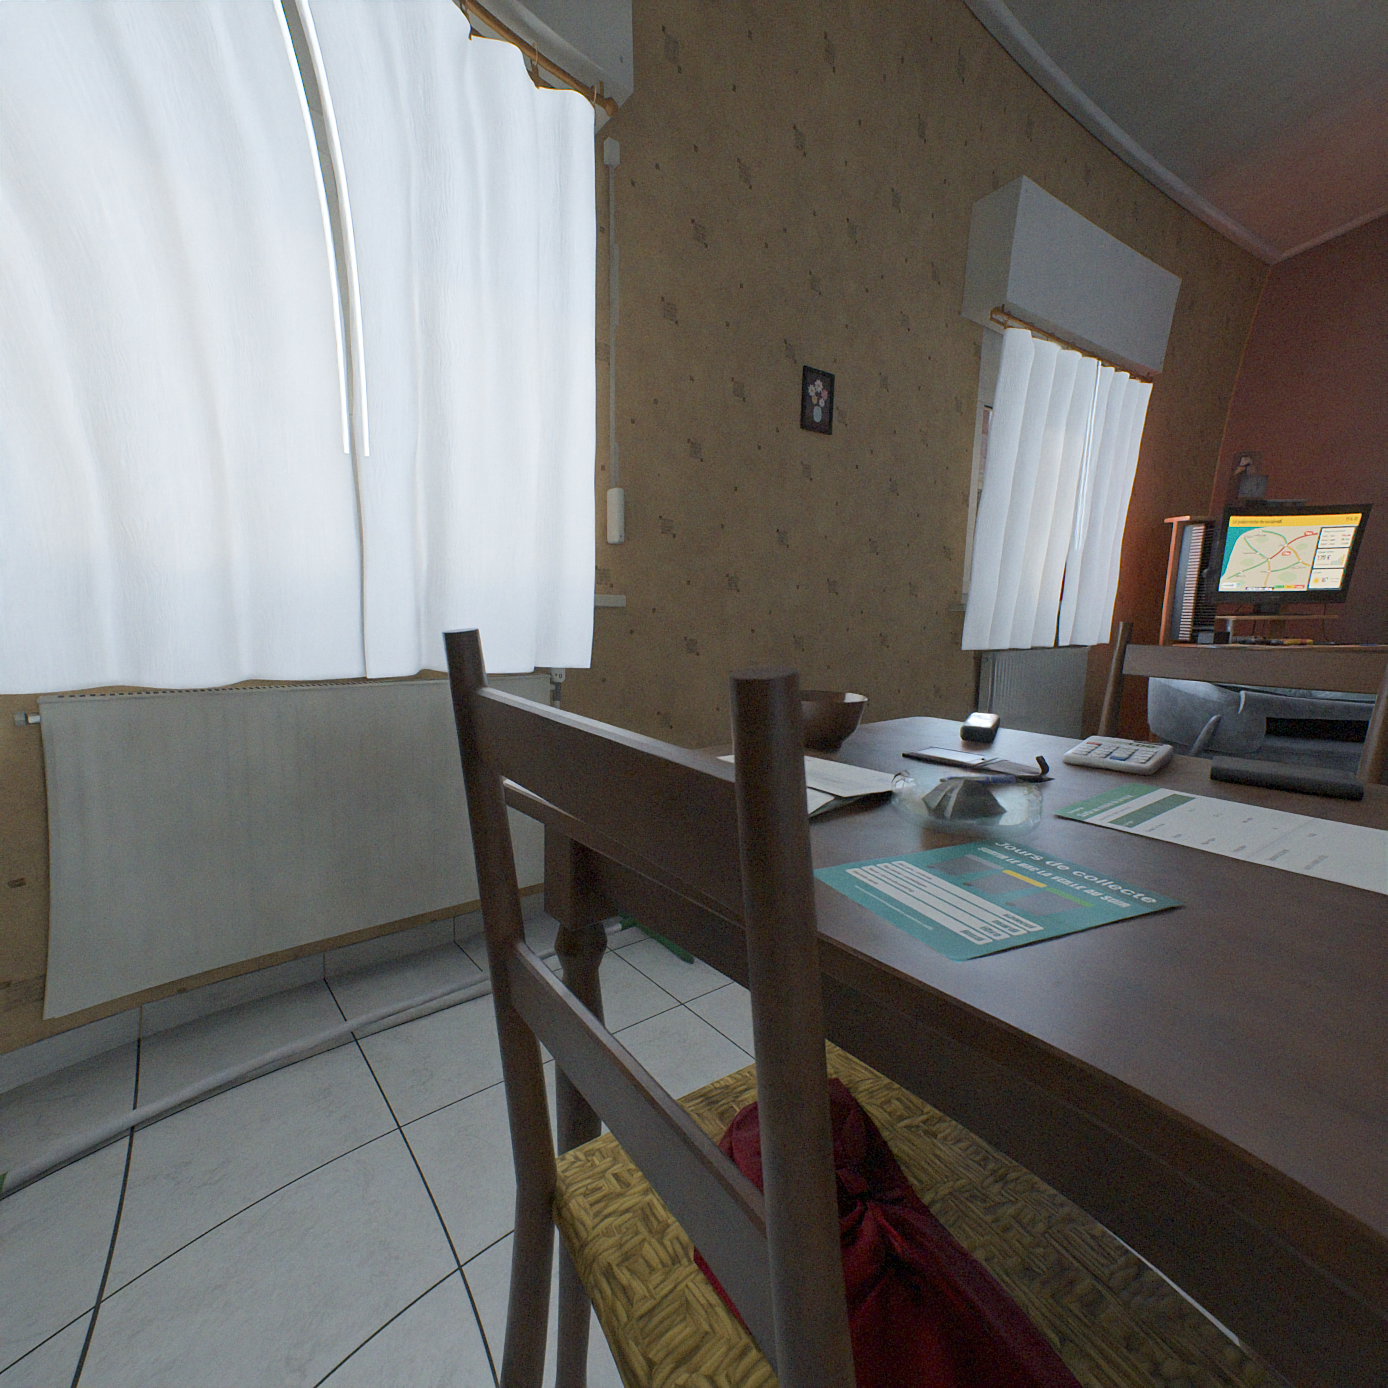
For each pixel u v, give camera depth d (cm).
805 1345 28.9
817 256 257.7
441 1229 112.8
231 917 160.1
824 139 253.4
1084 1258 59.2
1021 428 323.0
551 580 193.7
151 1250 116.9
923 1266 53.4
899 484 301.4
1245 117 370.3
